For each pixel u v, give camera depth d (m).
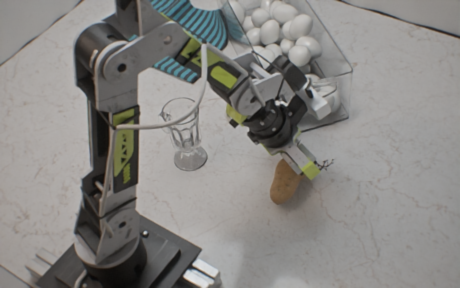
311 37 1.241
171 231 1.019
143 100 1.294
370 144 1.161
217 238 1.056
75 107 1.299
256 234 1.054
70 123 1.270
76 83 0.756
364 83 1.268
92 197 0.878
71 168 1.189
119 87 0.730
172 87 1.312
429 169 1.110
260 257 1.024
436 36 1.342
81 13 1.515
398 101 1.226
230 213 1.087
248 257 1.026
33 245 1.081
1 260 1.067
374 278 0.981
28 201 1.146
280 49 1.299
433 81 1.254
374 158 1.138
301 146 1.037
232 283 0.998
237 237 1.054
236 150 1.181
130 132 0.777
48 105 1.311
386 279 0.978
